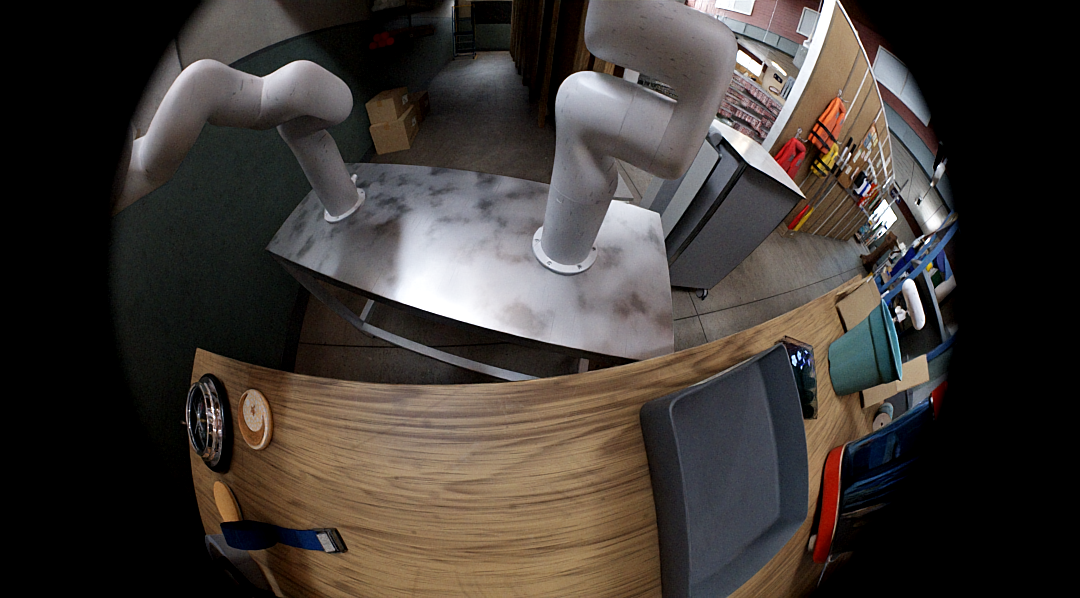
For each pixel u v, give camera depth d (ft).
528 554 0.375
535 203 1.731
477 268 1.397
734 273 4.646
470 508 0.450
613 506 0.468
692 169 2.402
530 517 0.449
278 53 1.347
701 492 0.455
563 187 1.005
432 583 0.268
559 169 0.964
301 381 0.554
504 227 1.582
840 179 3.514
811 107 2.054
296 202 3.055
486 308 1.270
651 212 1.815
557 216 1.151
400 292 1.271
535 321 1.253
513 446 0.566
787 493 0.317
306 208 1.599
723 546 0.296
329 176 1.246
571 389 0.666
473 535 0.401
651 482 0.504
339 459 0.453
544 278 1.397
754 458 0.488
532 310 1.285
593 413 0.629
